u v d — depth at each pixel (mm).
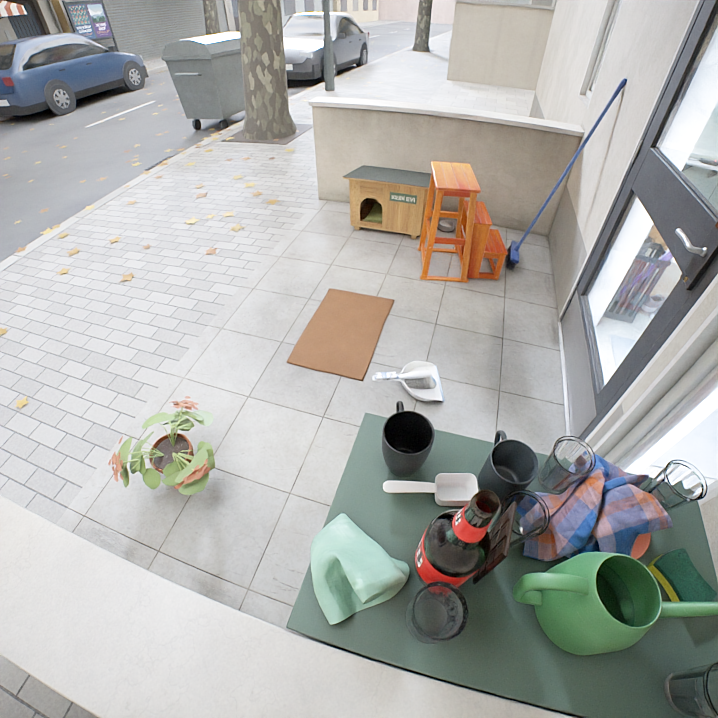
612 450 1335
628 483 584
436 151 2758
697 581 501
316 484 1542
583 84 2559
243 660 472
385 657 475
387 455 612
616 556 460
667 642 469
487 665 465
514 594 481
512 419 1760
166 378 1918
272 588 1260
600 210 1831
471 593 532
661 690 431
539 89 4894
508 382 1914
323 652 482
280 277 2519
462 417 1770
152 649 474
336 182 3188
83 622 491
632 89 1592
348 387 1891
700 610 409
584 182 2185
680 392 1001
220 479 1545
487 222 2210
